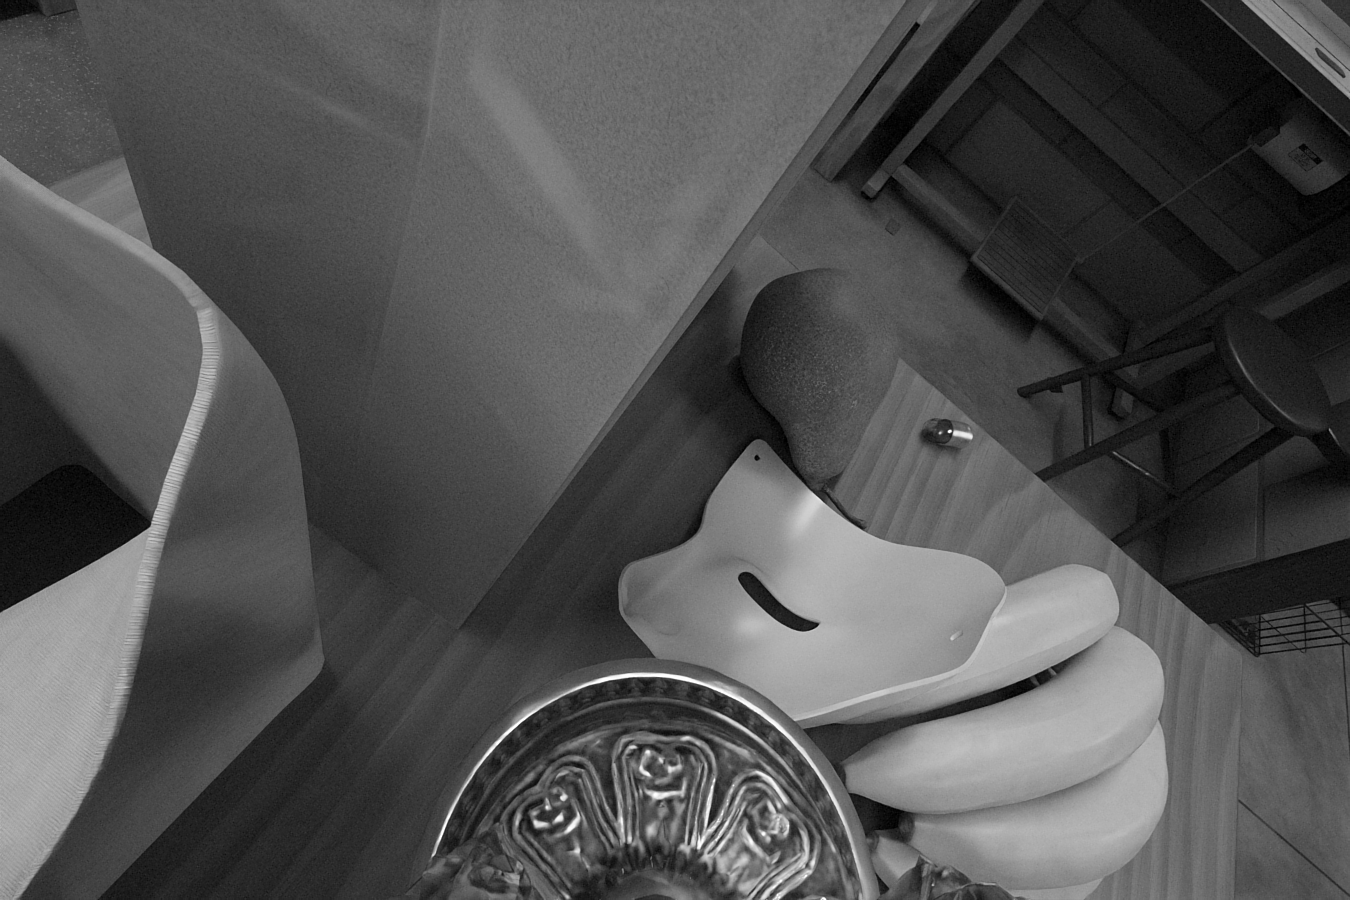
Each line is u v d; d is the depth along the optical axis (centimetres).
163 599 10.5
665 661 14.9
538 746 12.8
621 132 8.8
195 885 20.5
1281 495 157.1
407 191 13.0
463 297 13.3
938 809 24.4
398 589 26.3
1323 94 126.0
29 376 17.8
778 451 36.9
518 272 11.9
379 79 11.3
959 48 197.5
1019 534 41.7
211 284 16.3
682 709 13.2
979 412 170.1
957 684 25.9
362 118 12.0
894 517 38.2
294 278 15.2
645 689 14.0
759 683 25.3
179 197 14.2
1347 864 153.4
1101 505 173.7
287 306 16.0
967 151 213.7
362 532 24.1
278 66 11.5
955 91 169.7
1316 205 157.6
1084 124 181.1
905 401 42.8
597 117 9.0
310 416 19.4
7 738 5.8
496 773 12.9
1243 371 129.2
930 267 188.9
